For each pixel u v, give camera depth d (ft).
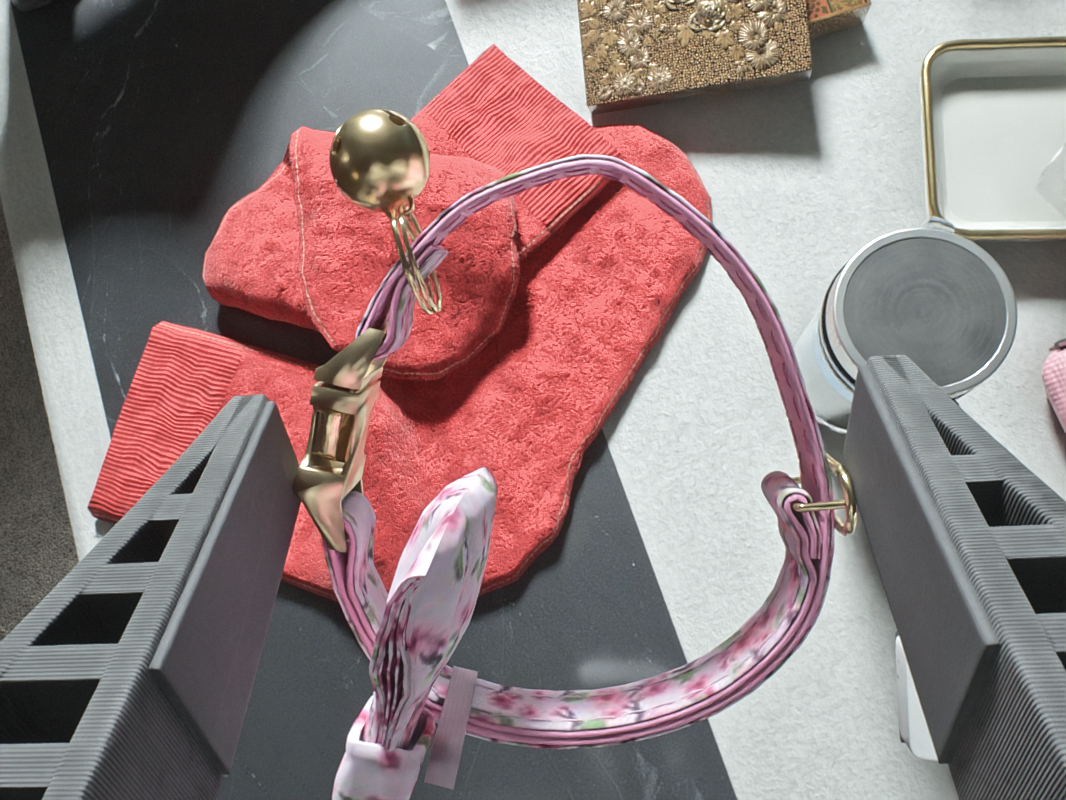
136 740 0.233
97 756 0.217
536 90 1.335
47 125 1.467
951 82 1.274
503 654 1.211
